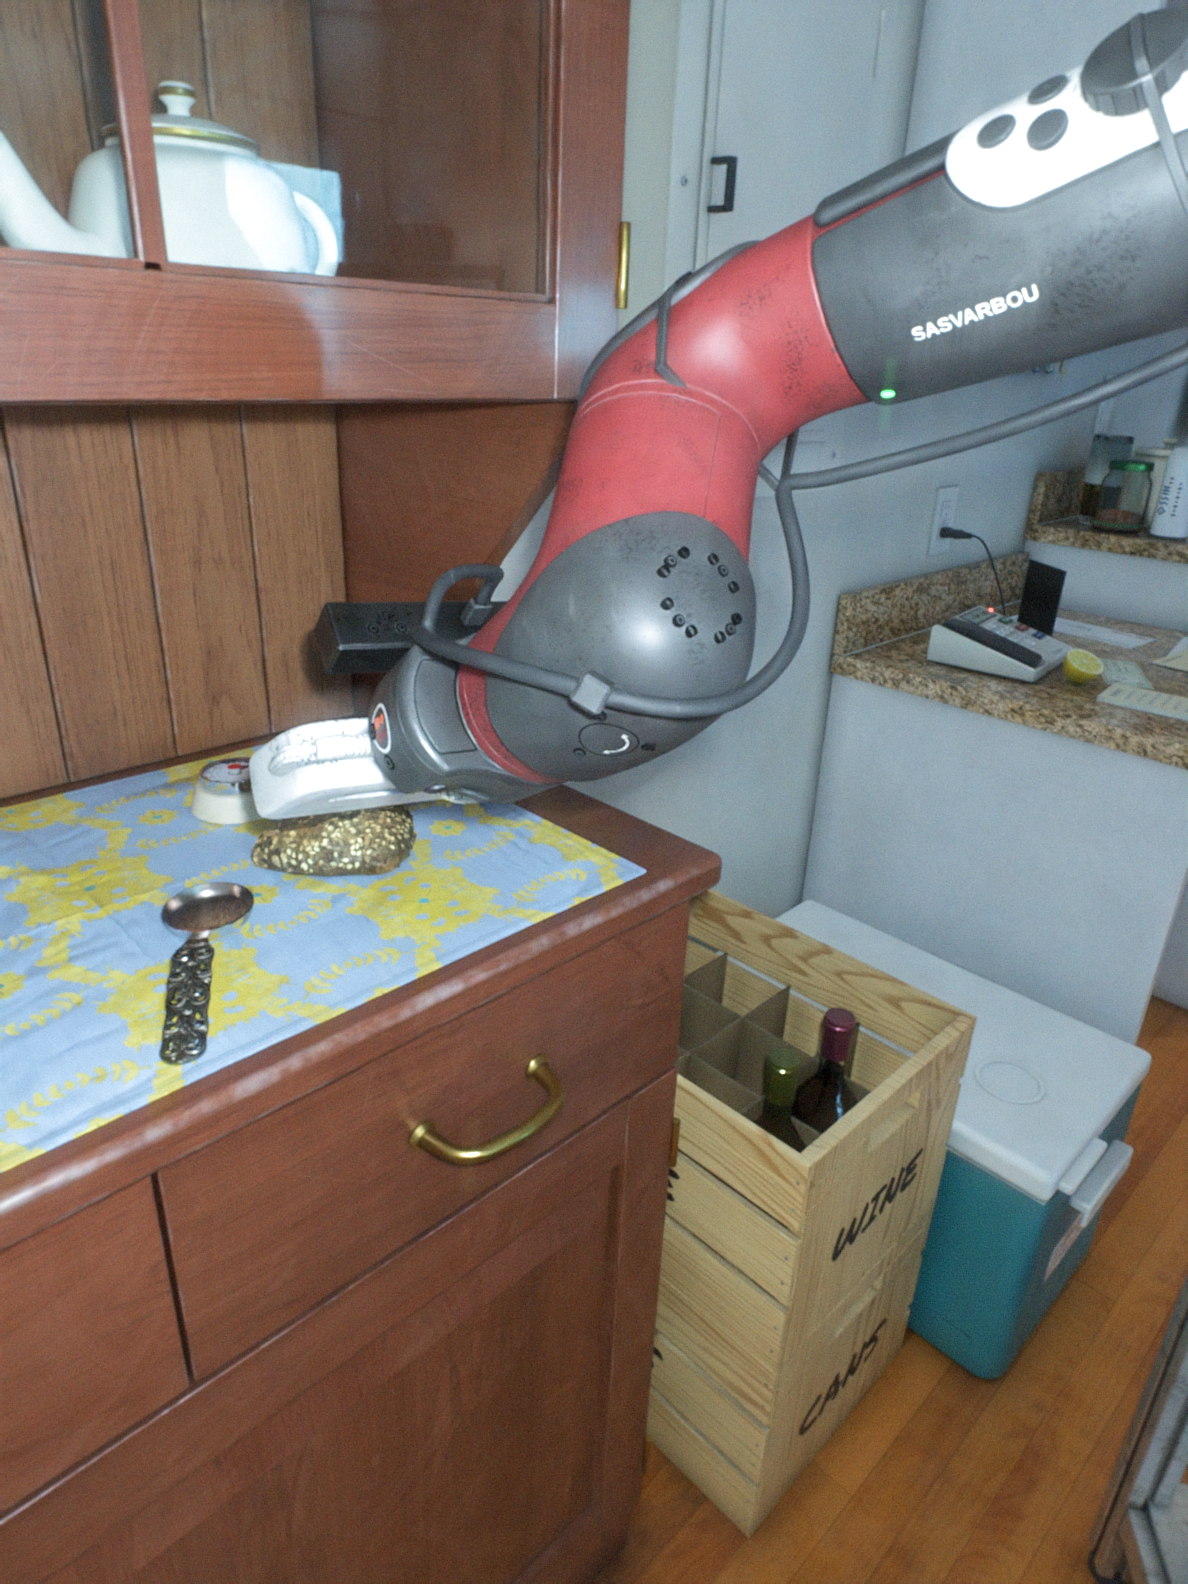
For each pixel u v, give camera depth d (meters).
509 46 0.637
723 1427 1.081
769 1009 1.244
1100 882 1.427
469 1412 0.760
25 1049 0.512
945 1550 1.096
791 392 0.410
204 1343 0.546
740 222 1.041
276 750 0.499
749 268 0.388
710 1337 1.056
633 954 0.723
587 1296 0.840
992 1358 1.259
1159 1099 1.791
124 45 0.421
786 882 1.775
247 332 0.489
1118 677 1.563
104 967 0.580
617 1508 1.009
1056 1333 1.348
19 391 0.430
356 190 0.784
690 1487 1.148
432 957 0.602
